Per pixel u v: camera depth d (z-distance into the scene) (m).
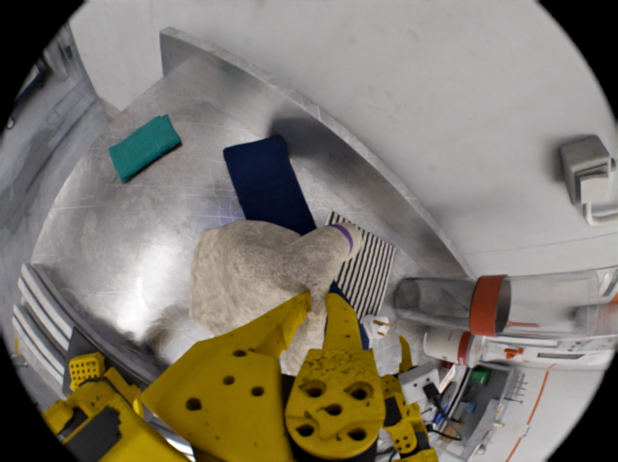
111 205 0.177
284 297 0.129
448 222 0.364
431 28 0.108
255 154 0.267
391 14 0.115
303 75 0.242
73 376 0.072
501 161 0.190
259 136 0.282
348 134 0.226
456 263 0.316
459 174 0.258
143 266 0.193
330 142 0.234
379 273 0.345
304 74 0.239
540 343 0.567
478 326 0.196
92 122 0.679
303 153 0.276
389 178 0.245
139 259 0.191
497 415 1.173
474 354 0.289
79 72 0.504
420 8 0.093
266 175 0.271
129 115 0.190
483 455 0.891
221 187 0.250
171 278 0.208
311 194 0.307
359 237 0.232
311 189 0.308
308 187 0.306
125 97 0.451
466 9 0.065
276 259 0.124
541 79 0.067
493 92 0.127
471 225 0.329
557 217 0.166
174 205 0.220
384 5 0.107
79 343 0.100
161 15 0.148
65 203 0.136
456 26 0.090
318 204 0.310
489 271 0.408
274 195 0.272
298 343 0.127
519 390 1.178
